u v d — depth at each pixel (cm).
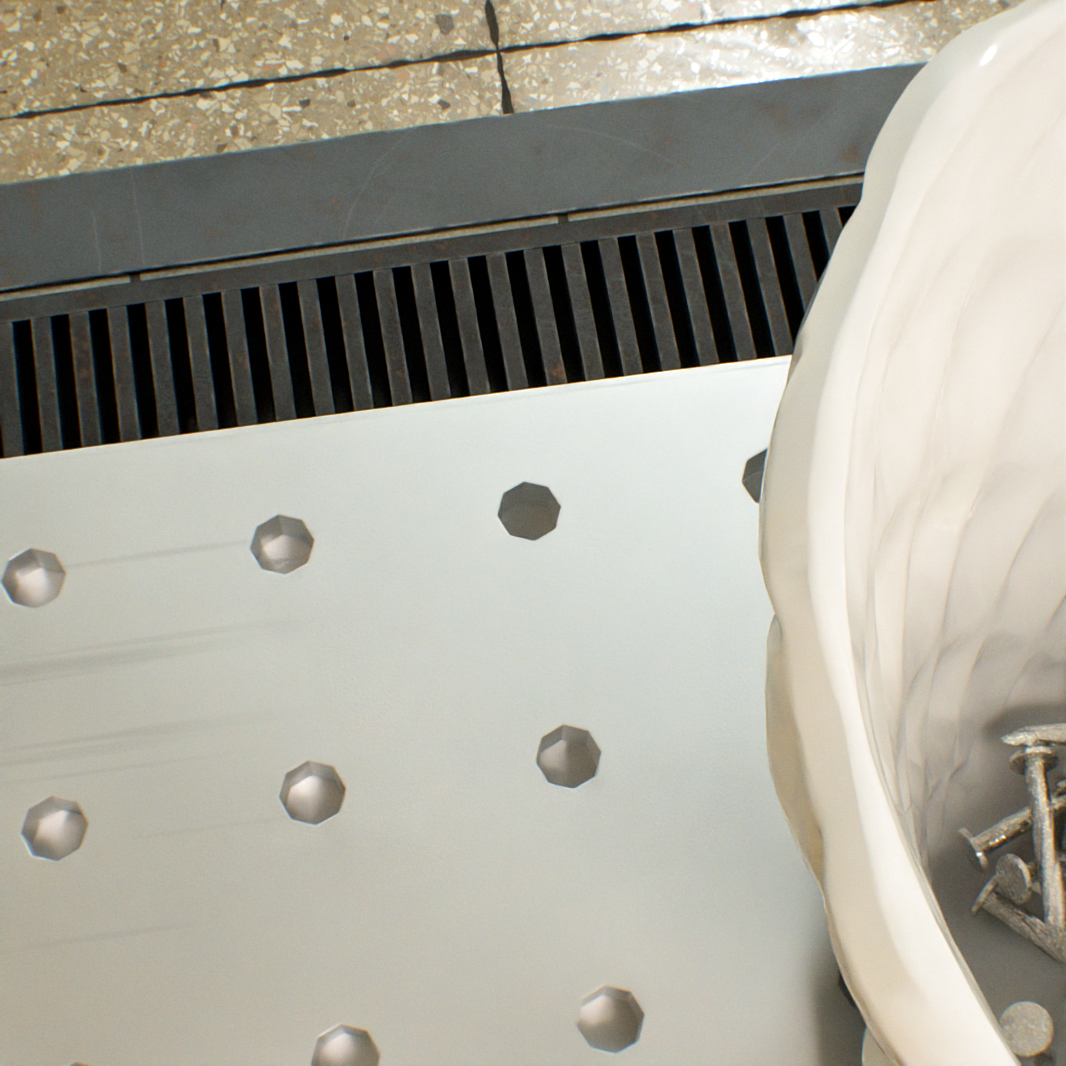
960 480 31.1
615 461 46.6
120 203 132.7
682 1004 42.9
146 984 42.8
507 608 45.5
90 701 44.6
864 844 22.0
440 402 47.0
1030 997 39.3
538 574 45.7
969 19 138.7
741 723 44.8
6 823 43.8
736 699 44.9
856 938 22.0
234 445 46.5
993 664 38.9
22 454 127.7
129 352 129.9
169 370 129.6
